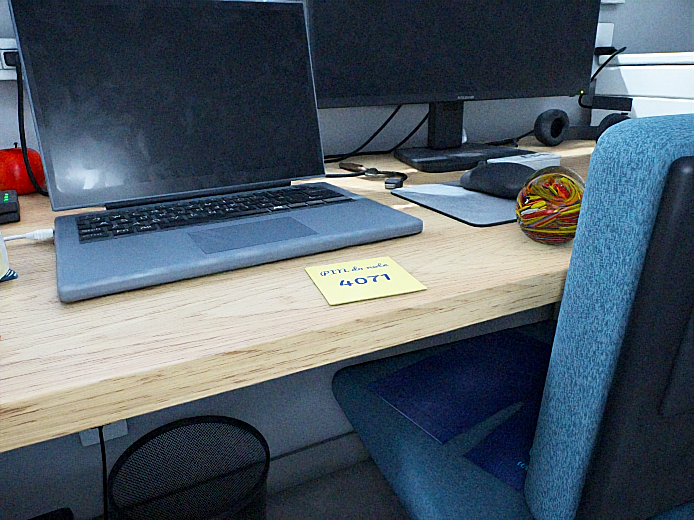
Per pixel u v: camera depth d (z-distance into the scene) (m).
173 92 0.597
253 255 0.438
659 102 1.039
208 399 1.055
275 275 0.428
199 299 0.387
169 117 0.597
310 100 0.675
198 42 0.605
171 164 0.603
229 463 1.013
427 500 0.559
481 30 0.849
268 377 0.336
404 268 0.436
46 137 0.544
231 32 0.622
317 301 0.379
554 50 0.912
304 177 0.681
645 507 0.392
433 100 0.857
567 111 1.245
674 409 0.341
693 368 0.330
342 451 1.237
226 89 0.625
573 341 0.339
